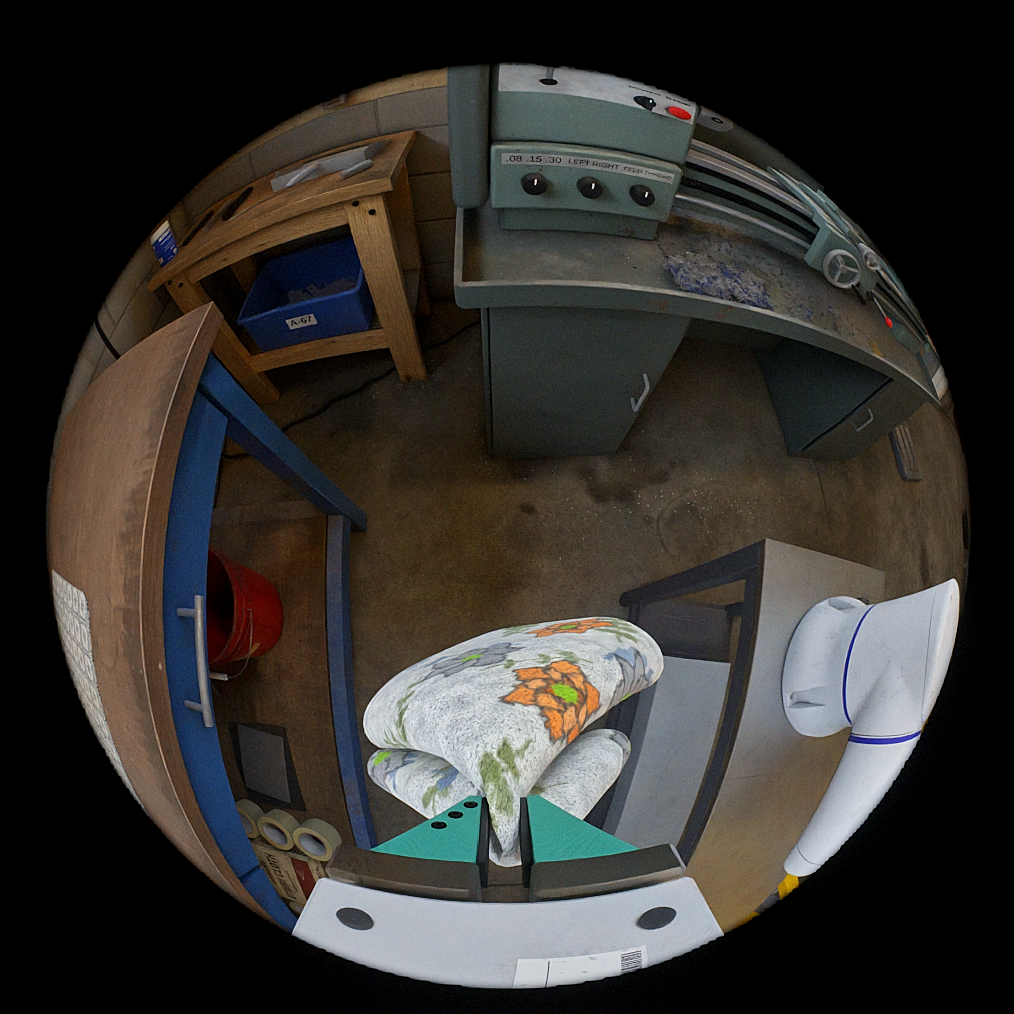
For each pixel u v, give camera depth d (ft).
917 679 0.567
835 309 1.968
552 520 3.922
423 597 3.720
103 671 0.751
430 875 0.180
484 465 4.043
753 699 1.347
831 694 1.077
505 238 1.907
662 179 1.293
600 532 3.903
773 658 1.388
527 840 0.253
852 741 0.805
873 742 0.660
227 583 3.011
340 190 1.720
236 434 1.759
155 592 0.925
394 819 3.155
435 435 4.115
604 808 2.812
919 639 0.633
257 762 2.606
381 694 0.769
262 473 3.990
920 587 3.781
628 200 1.481
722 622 3.221
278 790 2.552
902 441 4.227
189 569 1.265
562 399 2.937
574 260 1.867
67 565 0.830
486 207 2.001
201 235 1.735
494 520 3.910
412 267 3.705
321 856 2.238
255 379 3.702
